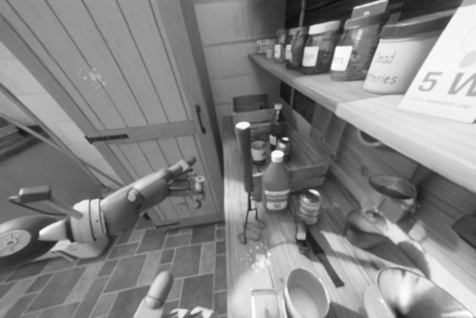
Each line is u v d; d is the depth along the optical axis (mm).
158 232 1554
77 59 722
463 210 348
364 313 384
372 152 513
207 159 1069
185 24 670
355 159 584
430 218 400
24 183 1221
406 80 255
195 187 454
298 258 471
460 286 398
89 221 341
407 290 354
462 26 176
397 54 248
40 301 1275
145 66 749
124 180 1114
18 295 1330
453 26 180
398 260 455
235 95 1330
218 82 1263
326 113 713
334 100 285
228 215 603
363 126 228
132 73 759
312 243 494
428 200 397
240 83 1281
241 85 1290
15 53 701
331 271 441
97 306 1192
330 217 560
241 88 1303
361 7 376
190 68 755
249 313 395
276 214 586
